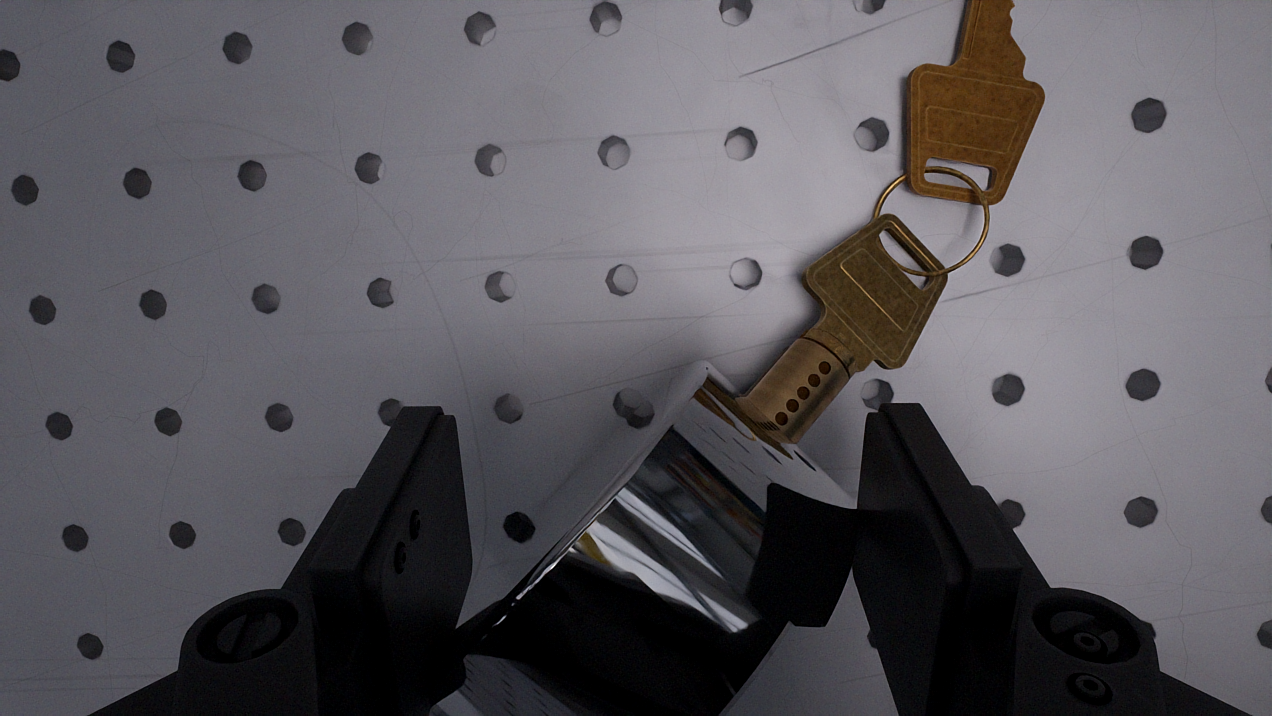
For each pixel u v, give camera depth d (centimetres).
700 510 10.9
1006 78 15.5
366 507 9.9
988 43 15.4
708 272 16.8
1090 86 15.7
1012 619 9.2
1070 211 16.1
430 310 17.4
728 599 10.6
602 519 10.5
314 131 17.2
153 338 18.1
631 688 10.3
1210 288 16.0
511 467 17.7
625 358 17.2
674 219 16.7
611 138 16.9
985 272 16.3
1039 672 7.8
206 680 7.8
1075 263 16.2
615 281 18.2
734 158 16.5
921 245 16.0
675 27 16.3
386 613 9.3
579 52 16.5
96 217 17.8
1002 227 16.2
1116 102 15.7
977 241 16.3
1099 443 16.6
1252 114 15.6
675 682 10.4
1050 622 8.4
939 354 16.6
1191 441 16.4
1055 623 8.4
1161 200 15.9
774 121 16.3
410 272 17.4
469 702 10.7
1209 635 16.8
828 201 16.4
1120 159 15.9
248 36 17.0
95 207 17.8
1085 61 15.7
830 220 16.5
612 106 16.6
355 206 17.3
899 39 15.9
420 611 10.6
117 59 17.7
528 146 16.8
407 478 10.7
